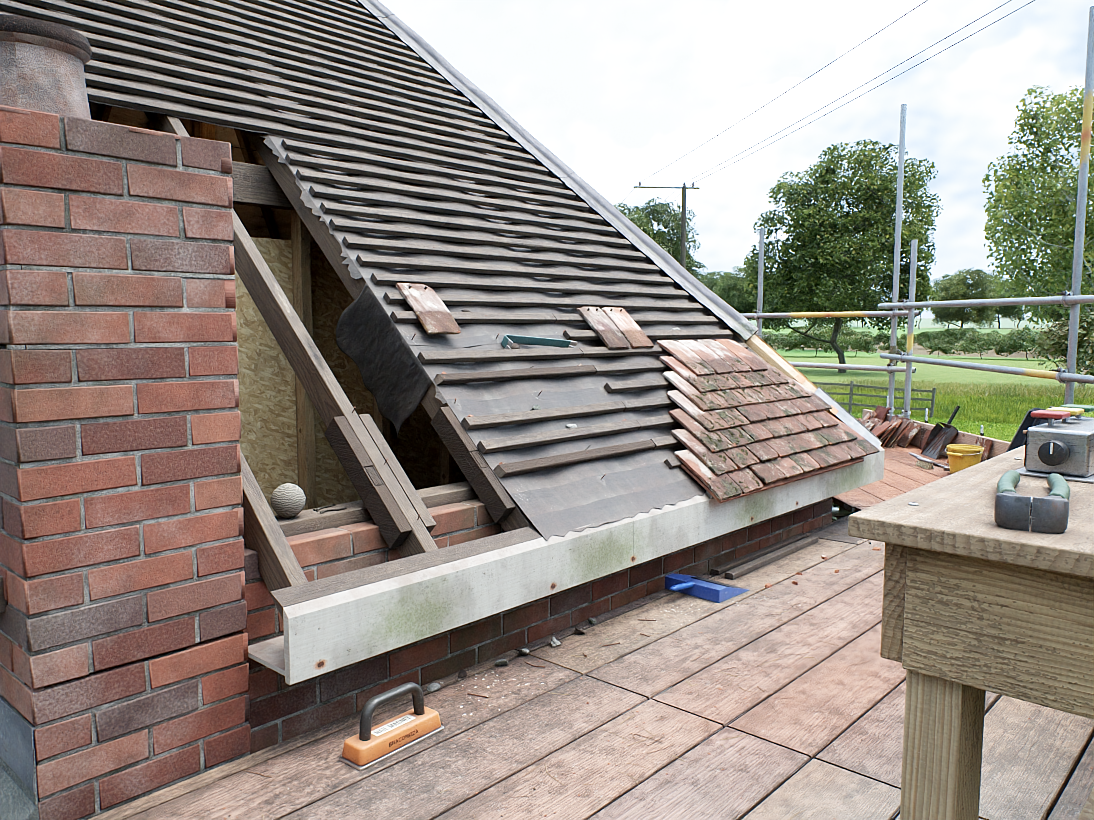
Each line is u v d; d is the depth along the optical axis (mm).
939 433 6442
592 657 2568
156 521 1828
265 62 3823
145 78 3157
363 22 4864
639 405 3384
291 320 2648
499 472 2642
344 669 2285
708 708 2230
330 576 2046
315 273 3689
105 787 1783
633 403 3369
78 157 1661
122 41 3241
